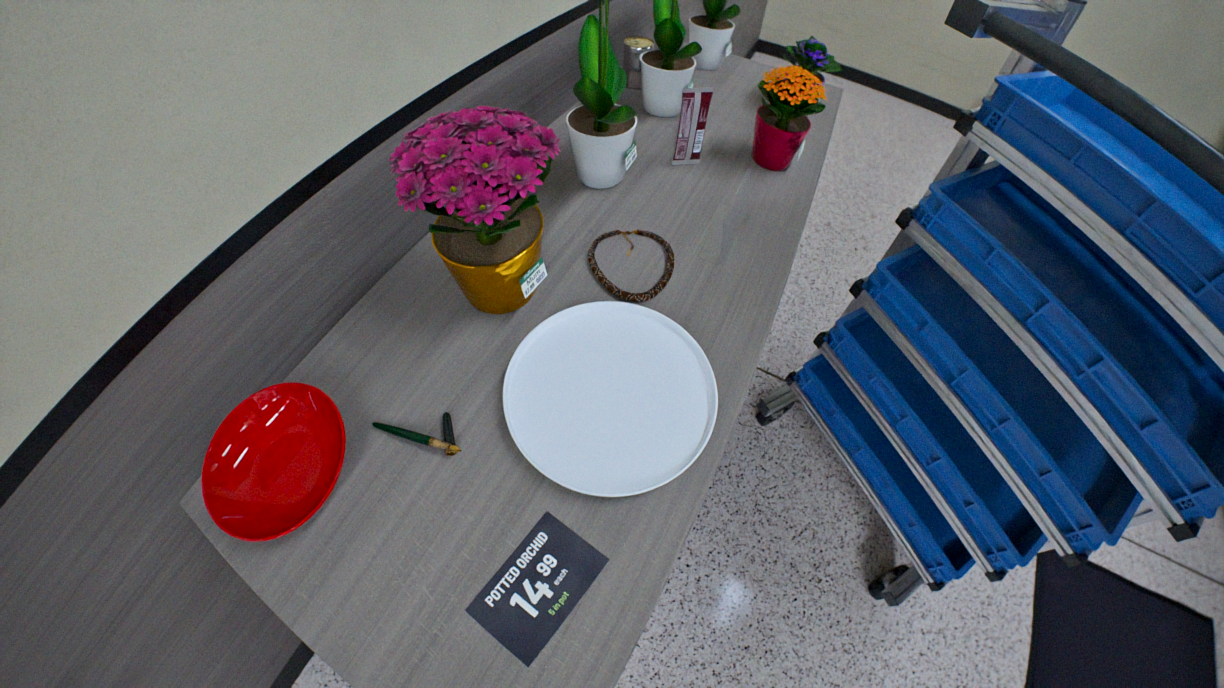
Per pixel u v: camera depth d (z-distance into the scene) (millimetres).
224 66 373
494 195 431
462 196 421
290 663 850
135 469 426
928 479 747
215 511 419
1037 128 421
